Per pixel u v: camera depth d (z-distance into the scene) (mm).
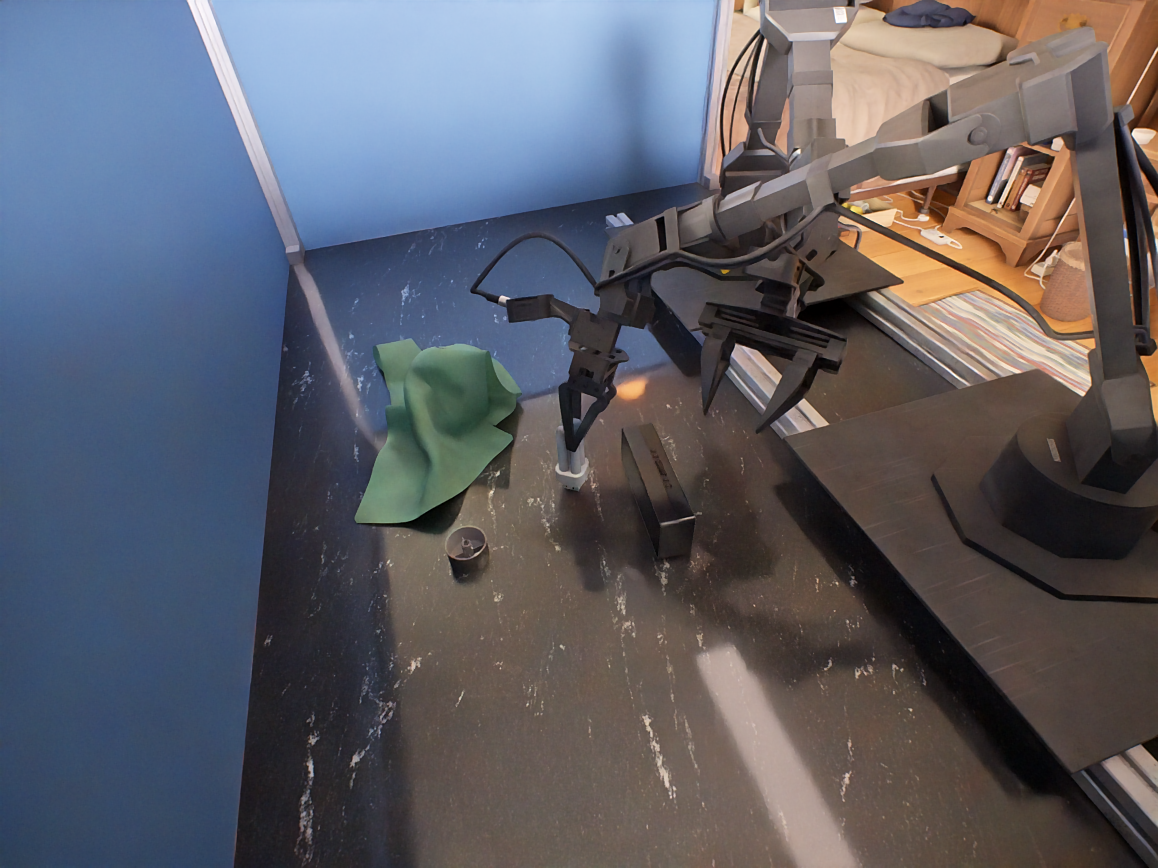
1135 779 430
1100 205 414
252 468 704
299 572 648
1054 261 2365
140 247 555
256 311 885
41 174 426
